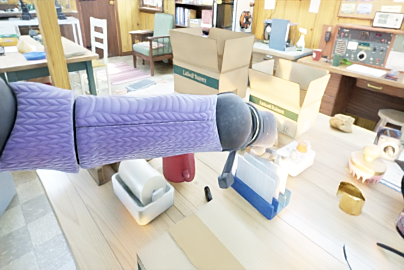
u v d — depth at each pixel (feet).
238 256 0.965
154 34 15.891
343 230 1.468
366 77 6.710
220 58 3.476
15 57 6.824
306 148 1.951
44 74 6.837
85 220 1.447
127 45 18.779
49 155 0.704
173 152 0.928
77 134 0.741
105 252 1.277
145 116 0.841
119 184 1.544
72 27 14.136
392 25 7.061
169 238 1.021
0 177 5.303
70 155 0.735
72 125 0.737
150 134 0.844
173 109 0.891
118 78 13.911
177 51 3.118
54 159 0.719
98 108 0.795
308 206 1.626
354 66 7.408
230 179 1.238
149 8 17.094
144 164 1.525
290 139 2.391
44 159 0.703
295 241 1.387
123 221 1.453
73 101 0.789
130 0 17.912
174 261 0.934
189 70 3.084
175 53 3.170
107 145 0.797
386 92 6.525
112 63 16.686
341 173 1.955
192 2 12.807
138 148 0.843
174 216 1.503
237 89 3.106
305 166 1.934
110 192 1.656
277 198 1.558
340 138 2.456
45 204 5.661
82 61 7.479
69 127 0.722
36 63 6.411
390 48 7.117
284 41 8.821
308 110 2.410
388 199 1.719
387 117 6.931
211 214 1.143
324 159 2.116
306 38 9.804
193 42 2.814
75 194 1.626
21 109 0.686
